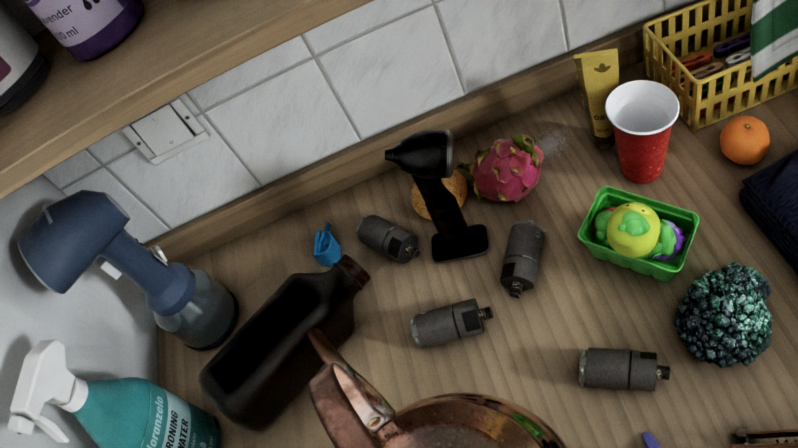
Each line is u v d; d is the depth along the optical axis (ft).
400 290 2.290
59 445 1.714
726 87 2.071
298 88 2.251
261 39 1.241
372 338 2.212
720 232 1.962
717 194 2.046
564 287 2.064
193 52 1.246
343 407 1.069
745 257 1.878
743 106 2.201
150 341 2.519
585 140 2.391
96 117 1.268
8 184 1.329
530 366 1.946
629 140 1.967
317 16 1.234
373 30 2.137
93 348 2.111
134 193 2.425
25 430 1.395
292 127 2.389
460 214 2.123
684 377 1.741
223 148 2.376
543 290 2.086
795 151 1.844
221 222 2.640
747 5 2.291
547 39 2.361
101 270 2.373
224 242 2.747
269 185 2.584
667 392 1.736
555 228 2.210
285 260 2.573
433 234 2.386
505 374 1.960
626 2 2.298
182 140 2.233
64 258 1.755
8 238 1.874
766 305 1.762
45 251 1.736
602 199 2.057
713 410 1.651
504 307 2.101
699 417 1.656
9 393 1.602
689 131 2.239
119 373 2.203
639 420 1.720
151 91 1.262
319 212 2.664
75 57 1.435
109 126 1.297
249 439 2.138
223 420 2.221
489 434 1.367
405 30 2.171
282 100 2.274
